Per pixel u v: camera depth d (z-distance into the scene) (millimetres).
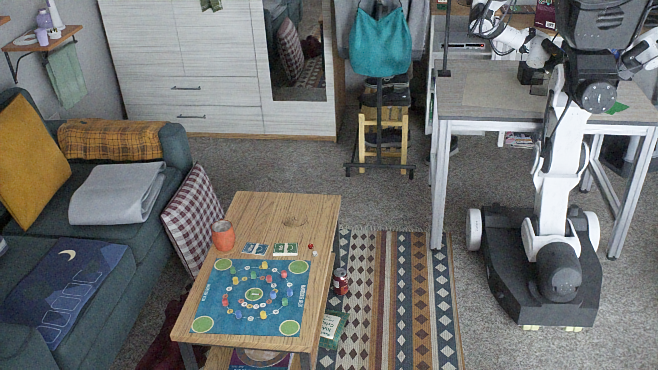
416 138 3575
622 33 1695
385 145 3190
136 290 2200
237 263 1996
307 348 1679
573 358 2111
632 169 2311
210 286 1903
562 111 2005
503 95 2378
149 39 3305
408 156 3396
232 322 1764
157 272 2389
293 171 3306
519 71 2484
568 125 2030
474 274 2522
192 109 3539
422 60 3773
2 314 1799
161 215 2295
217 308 1817
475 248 2577
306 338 1702
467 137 3561
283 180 3230
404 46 2717
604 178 2725
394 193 3078
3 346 1506
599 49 1823
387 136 3164
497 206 2526
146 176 2338
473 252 2647
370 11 2773
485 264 2494
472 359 2133
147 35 3292
